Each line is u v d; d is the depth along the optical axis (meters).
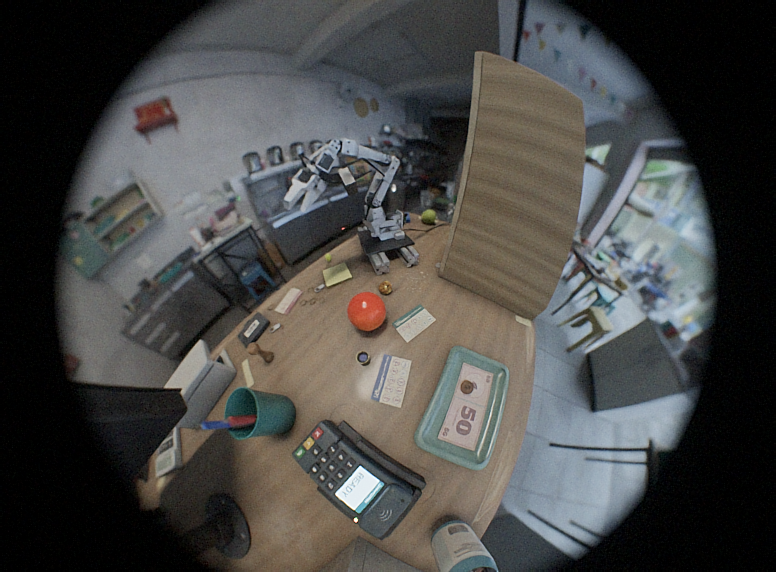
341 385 0.217
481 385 0.194
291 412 0.167
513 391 0.177
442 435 0.150
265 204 1.666
